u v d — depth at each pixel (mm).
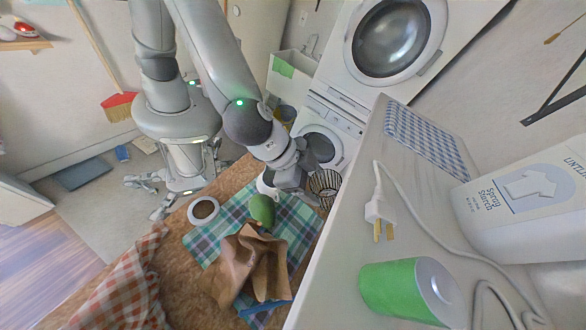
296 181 276
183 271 343
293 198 532
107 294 254
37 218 923
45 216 938
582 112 250
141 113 631
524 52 432
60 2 753
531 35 447
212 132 756
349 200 185
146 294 273
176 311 306
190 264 354
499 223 179
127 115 1226
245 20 1250
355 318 118
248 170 548
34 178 1014
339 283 129
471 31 662
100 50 906
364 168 230
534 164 178
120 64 1055
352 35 833
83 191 1064
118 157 1227
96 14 861
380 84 890
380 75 884
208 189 467
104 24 904
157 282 310
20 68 767
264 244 391
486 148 358
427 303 86
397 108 409
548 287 183
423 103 832
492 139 359
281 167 286
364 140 277
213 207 441
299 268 413
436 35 685
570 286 172
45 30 765
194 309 315
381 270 118
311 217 509
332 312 116
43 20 746
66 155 1088
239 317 327
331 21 1416
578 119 249
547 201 155
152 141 1406
